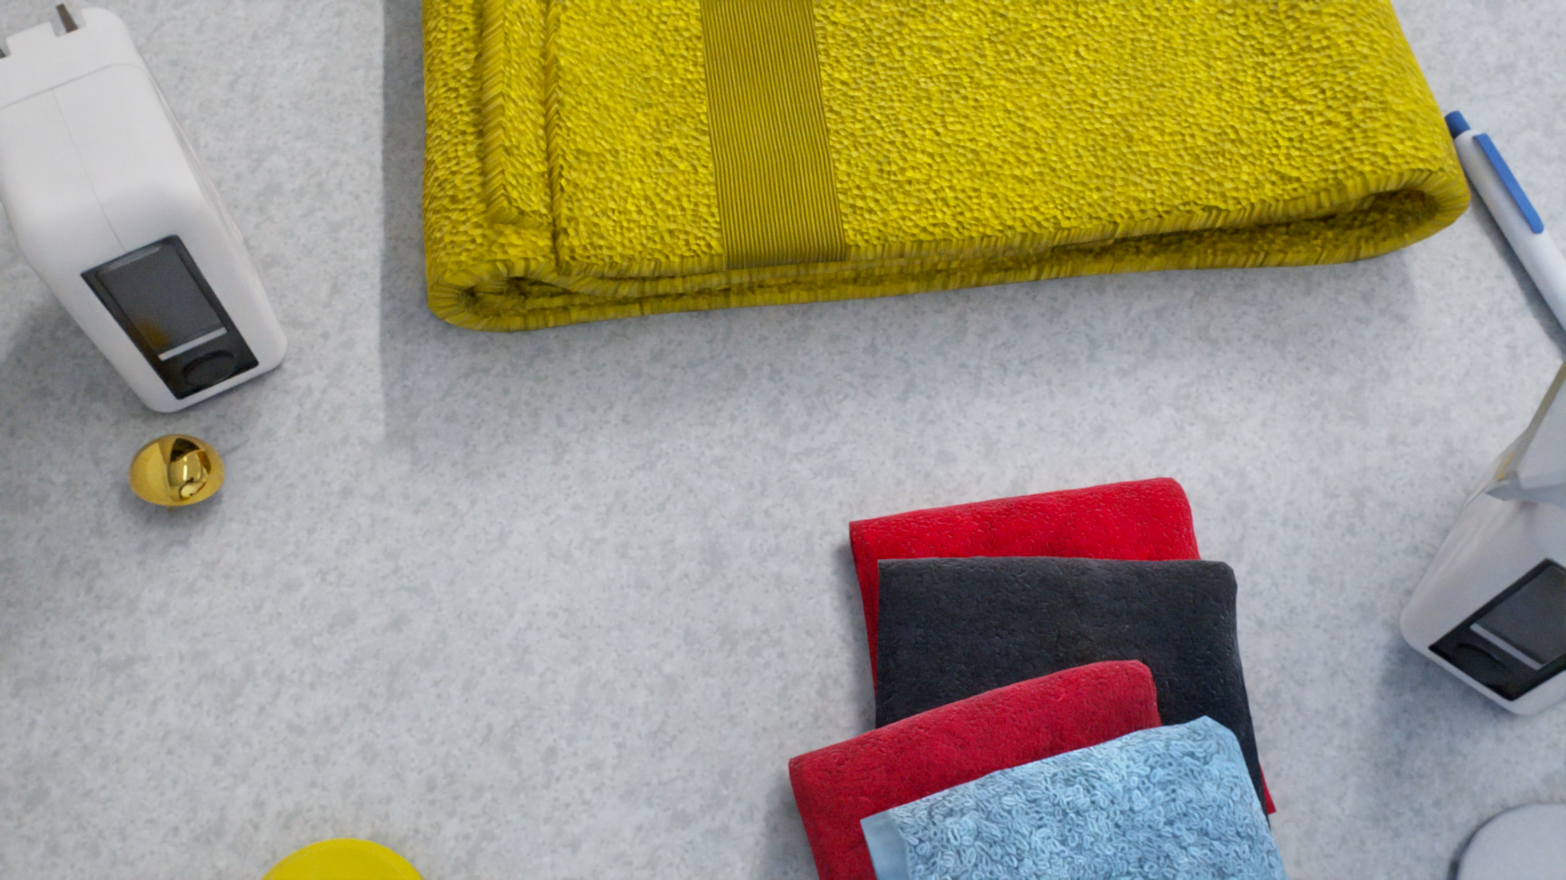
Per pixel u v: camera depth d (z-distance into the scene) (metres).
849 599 0.447
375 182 0.503
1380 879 0.416
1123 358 0.479
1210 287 0.489
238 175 0.503
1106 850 0.382
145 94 0.402
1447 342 0.482
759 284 0.480
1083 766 0.388
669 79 0.478
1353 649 0.442
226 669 0.437
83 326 0.414
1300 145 0.464
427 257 0.455
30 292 0.485
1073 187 0.460
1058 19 0.492
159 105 0.404
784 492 0.460
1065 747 0.400
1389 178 0.451
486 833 0.419
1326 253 0.487
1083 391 0.474
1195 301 0.487
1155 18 0.492
